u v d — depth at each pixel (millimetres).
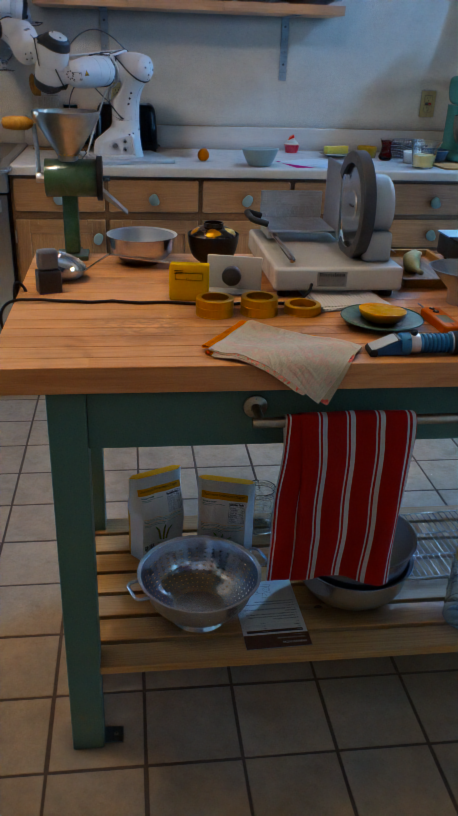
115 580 1748
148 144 3307
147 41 3317
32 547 2214
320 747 1609
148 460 2701
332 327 1332
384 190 1475
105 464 2666
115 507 2420
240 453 2770
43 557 2173
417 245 3224
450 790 1526
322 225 1681
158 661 1522
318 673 1800
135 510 1769
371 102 3538
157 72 3376
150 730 1635
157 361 1162
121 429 1277
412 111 3578
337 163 1634
